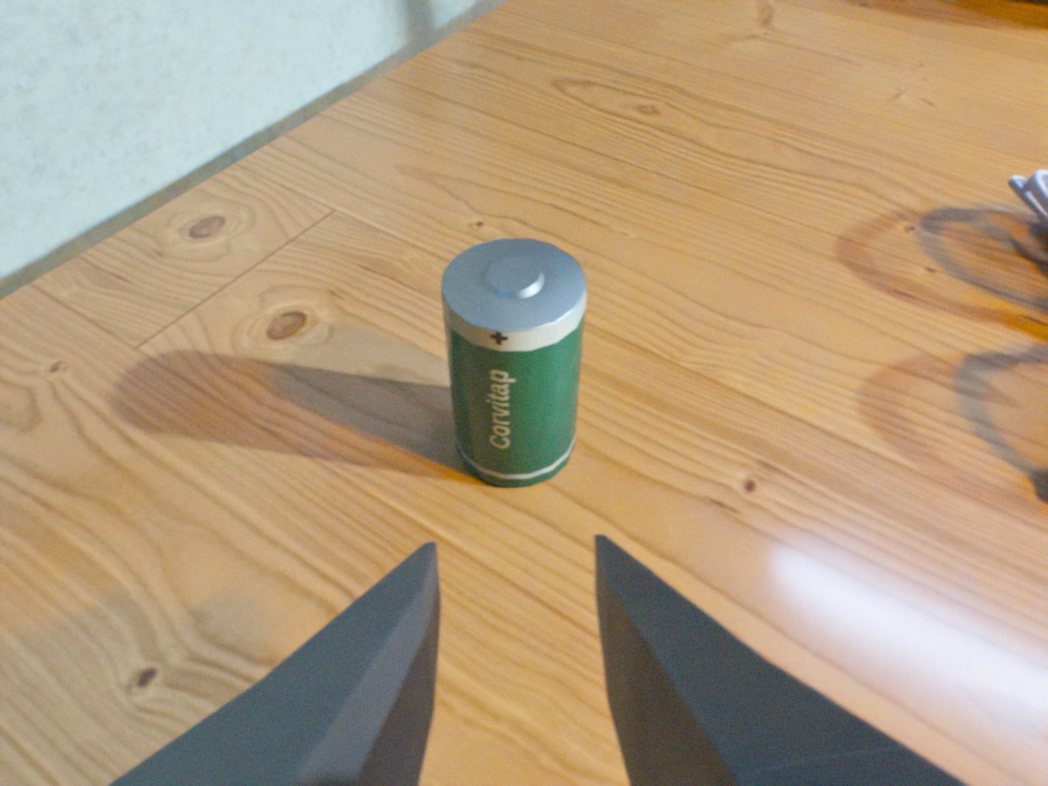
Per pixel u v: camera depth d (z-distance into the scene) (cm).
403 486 21.7
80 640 18.8
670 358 25.0
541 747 17.1
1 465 22.3
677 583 19.7
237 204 30.6
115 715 17.7
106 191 40.9
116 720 17.6
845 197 30.7
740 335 25.6
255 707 7.1
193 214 30.2
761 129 34.1
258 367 24.8
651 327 25.9
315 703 7.1
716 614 19.2
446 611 19.2
